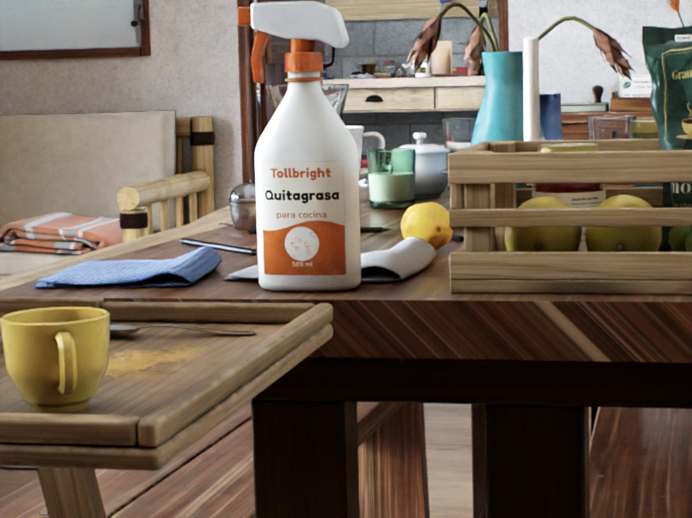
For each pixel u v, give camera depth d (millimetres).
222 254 1675
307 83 1364
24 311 1000
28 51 5220
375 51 9237
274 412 1458
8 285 1472
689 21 4767
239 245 1757
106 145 4970
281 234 1373
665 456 1965
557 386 1392
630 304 1275
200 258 1519
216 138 5136
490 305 1300
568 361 1388
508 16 4883
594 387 1385
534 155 1317
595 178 1308
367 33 9233
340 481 1452
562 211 1318
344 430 1448
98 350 967
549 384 1394
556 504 1411
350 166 1365
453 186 1344
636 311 1275
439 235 1618
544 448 1407
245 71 5083
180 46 5124
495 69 2109
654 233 1338
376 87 8648
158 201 4597
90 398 981
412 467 2756
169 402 916
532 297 1311
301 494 1462
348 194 1365
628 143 1497
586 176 1310
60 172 5007
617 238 1331
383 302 1320
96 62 5194
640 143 1494
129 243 1808
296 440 1457
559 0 4843
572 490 1406
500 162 1324
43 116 5028
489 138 2105
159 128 4932
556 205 1363
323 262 1368
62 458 885
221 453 2040
